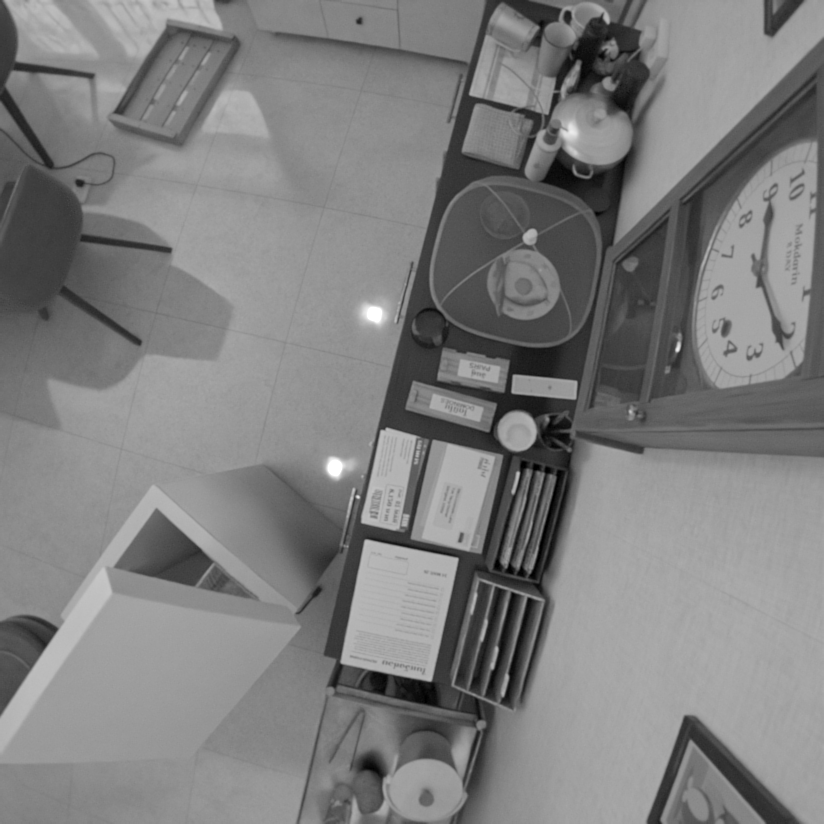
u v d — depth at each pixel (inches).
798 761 12.12
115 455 77.69
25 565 76.39
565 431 41.22
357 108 81.62
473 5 65.59
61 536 76.75
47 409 78.24
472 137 45.45
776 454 17.29
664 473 26.59
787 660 14.08
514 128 45.63
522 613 38.94
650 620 23.73
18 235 48.03
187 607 31.57
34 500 77.17
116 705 31.19
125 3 83.87
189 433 77.91
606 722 24.68
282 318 79.11
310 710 74.81
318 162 80.93
